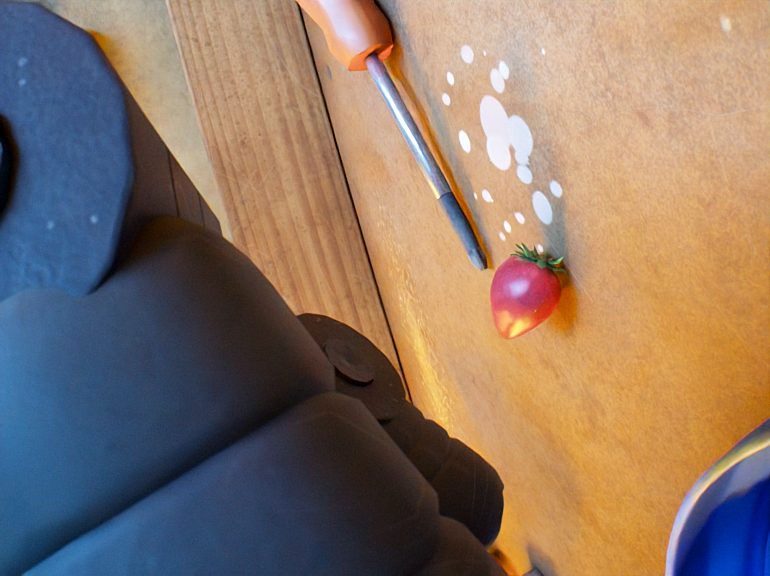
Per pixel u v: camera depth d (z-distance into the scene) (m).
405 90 0.302
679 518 0.109
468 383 0.332
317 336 0.064
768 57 0.112
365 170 0.407
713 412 0.148
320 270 0.452
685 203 0.144
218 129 0.434
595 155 0.175
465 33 0.229
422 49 0.270
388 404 0.061
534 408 0.257
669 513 0.175
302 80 0.452
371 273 0.463
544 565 0.295
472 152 0.251
